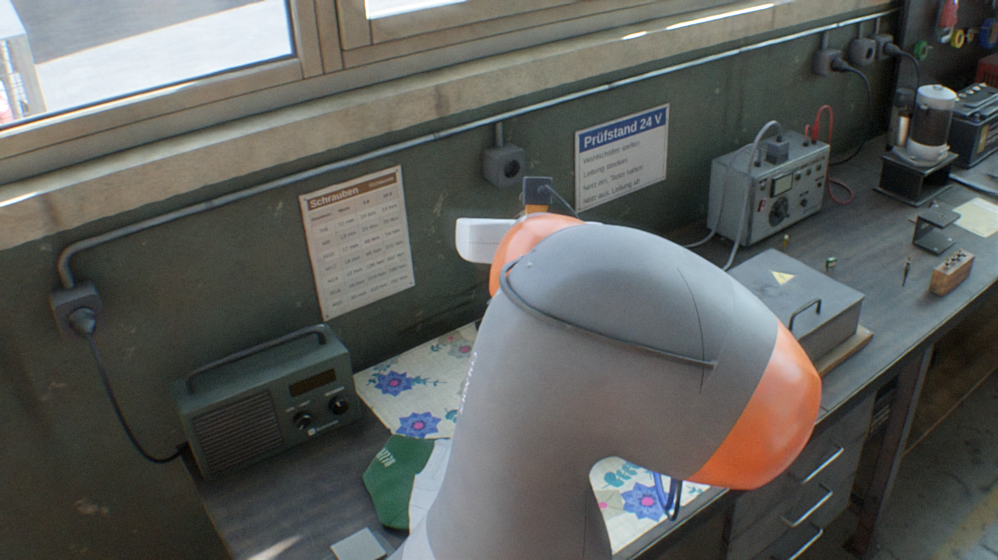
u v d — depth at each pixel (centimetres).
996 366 274.3
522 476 46.6
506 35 170.7
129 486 140.7
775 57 223.4
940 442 264.8
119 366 131.6
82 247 118.7
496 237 102.9
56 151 119.3
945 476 251.0
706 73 206.4
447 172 164.4
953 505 240.1
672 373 44.8
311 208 146.1
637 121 195.5
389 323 168.9
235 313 143.7
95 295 119.4
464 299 180.6
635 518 128.4
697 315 45.7
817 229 213.2
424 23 153.8
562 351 44.8
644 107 195.9
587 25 184.6
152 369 136.1
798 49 229.4
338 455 139.1
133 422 137.0
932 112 217.5
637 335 44.6
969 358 276.0
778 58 224.5
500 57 169.5
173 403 141.3
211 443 129.0
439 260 171.6
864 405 171.8
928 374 268.6
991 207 225.9
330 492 131.5
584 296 44.8
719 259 199.3
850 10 240.0
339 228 151.7
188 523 152.5
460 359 163.6
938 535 230.0
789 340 49.7
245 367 134.8
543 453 46.3
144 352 134.0
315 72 144.2
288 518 126.0
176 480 147.3
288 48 652.0
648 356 44.6
